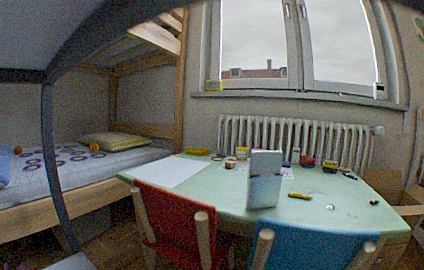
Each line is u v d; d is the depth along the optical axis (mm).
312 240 220
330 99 688
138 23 125
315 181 477
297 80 878
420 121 389
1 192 237
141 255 649
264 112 918
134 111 1433
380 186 504
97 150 878
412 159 450
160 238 484
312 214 292
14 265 226
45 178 431
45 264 362
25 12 71
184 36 1067
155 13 112
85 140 1019
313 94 729
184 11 1025
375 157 615
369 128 579
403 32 382
